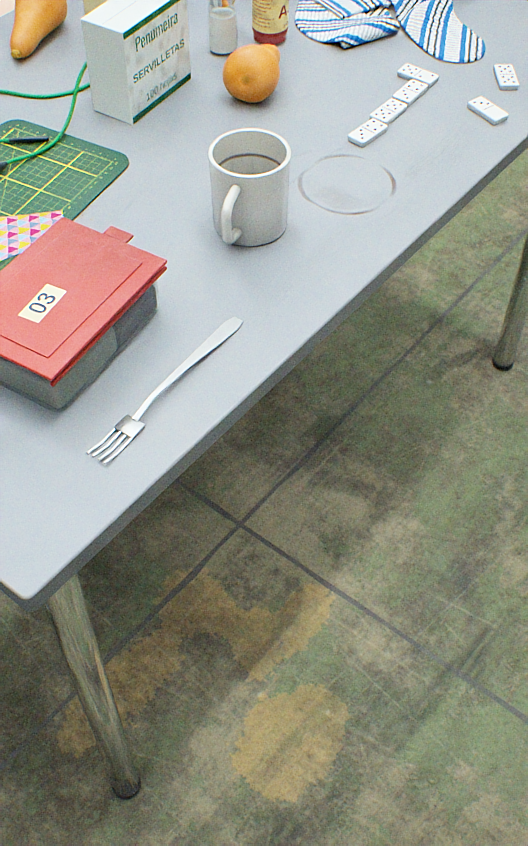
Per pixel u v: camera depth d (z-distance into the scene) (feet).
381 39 4.174
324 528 5.499
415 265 6.841
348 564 5.354
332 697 4.878
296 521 5.528
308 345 3.095
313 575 5.309
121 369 2.992
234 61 3.724
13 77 4.006
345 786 4.600
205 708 4.845
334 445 5.861
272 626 5.124
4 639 5.080
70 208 3.455
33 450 2.801
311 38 4.169
